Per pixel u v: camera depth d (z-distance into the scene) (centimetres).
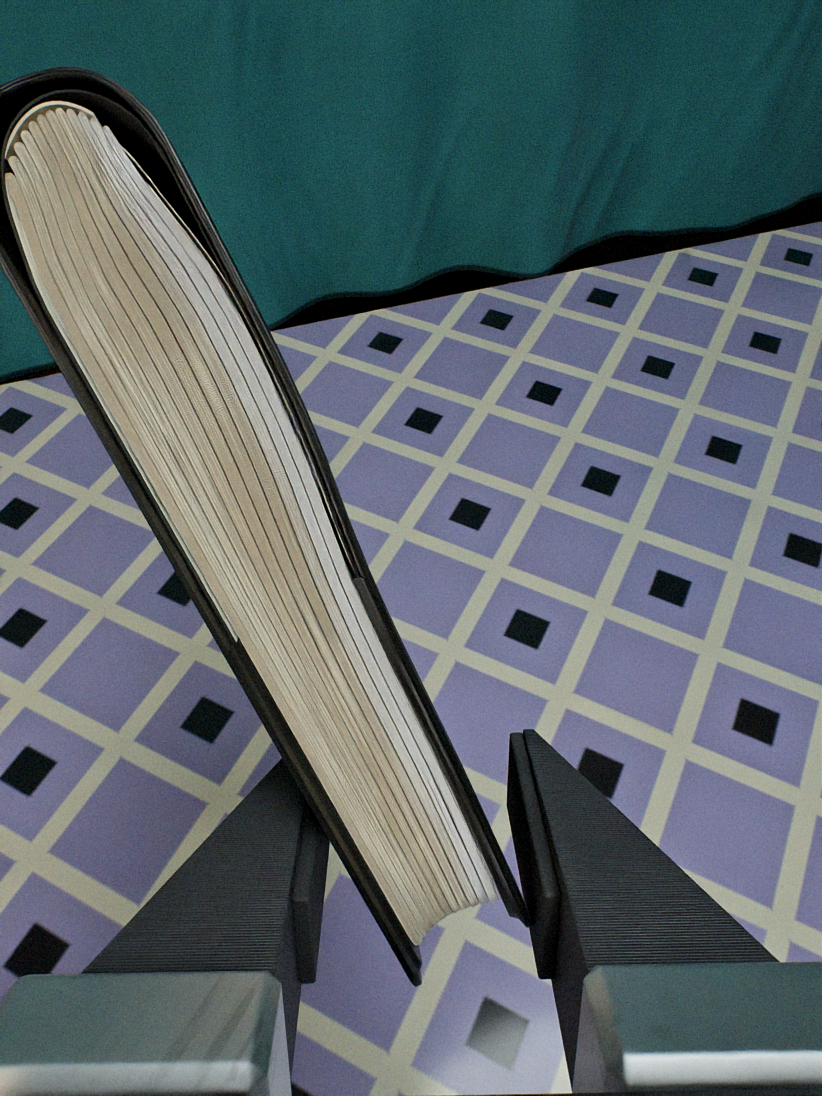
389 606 46.6
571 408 56.7
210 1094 7.0
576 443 54.6
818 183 72.4
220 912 9.0
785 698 42.9
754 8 57.1
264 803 10.8
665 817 39.1
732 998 7.6
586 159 61.8
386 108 53.9
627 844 10.0
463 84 55.8
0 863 37.9
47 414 56.6
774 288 65.1
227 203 54.0
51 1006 7.6
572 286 65.4
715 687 43.3
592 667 44.1
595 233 68.2
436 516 50.7
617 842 10.0
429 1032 33.7
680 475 52.7
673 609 46.4
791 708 42.6
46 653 44.8
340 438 55.0
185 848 38.3
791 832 38.6
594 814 10.5
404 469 53.2
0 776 40.5
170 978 7.8
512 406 56.8
